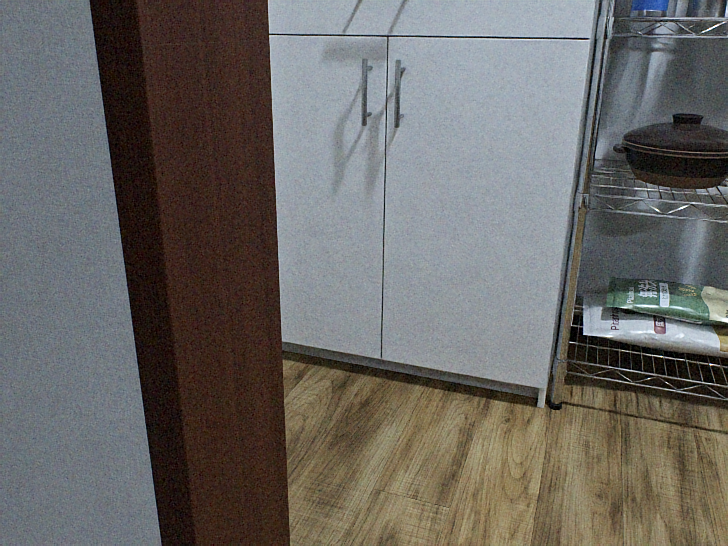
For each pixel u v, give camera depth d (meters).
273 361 0.438
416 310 1.520
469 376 1.599
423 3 1.284
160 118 0.292
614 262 1.776
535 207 1.343
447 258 1.449
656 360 1.735
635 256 1.751
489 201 1.373
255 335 0.408
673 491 1.245
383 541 1.118
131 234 0.310
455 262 1.446
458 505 1.204
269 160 0.395
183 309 0.329
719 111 1.569
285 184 1.528
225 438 0.388
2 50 0.307
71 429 0.383
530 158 1.314
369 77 1.372
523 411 1.499
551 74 1.247
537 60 1.247
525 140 1.305
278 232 1.579
